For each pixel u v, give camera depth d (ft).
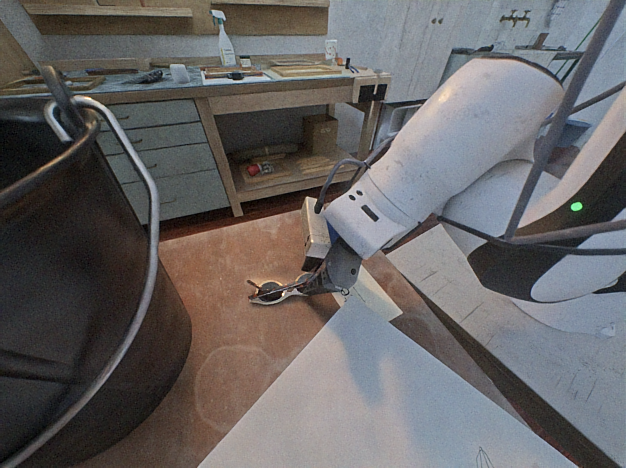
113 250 0.476
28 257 0.315
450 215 0.724
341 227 0.619
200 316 1.053
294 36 5.302
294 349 0.949
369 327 1.015
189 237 1.440
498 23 6.940
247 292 1.149
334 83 4.052
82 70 4.426
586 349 1.059
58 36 4.030
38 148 0.647
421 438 0.742
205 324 1.025
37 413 0.398
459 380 0.868
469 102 0.494
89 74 3.899
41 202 0.324
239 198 5.178
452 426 0.767
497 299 1.249
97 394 0.509
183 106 3.480
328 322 1.034
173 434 0.750
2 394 0.334
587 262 0.450
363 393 0.834
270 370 0.891
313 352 0.939
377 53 6.265
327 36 5.547
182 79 3.376
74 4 3.826
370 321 1.036
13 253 0.297
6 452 0.389
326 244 0.733
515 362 1.015
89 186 0.419
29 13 3.590
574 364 1.011
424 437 0.744
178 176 4.214
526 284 0.519
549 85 0.447
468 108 0.497
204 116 3.728
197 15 4.448
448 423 0.772
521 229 0.505
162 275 0.743
